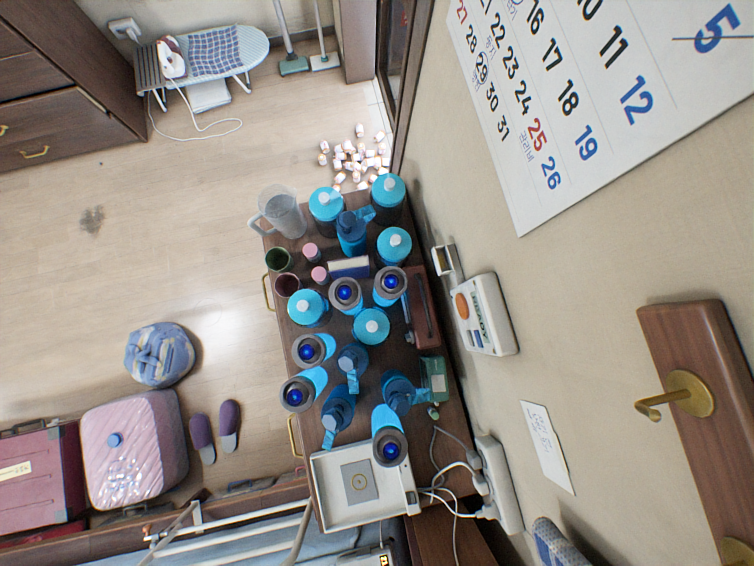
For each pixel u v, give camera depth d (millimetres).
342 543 1014
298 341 666
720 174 181
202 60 1673
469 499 1149
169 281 1686
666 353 225
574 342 353
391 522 1047
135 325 1647
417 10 557
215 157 1806
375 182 803
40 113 1414
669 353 222
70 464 1353
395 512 806
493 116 401
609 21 220
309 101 1866
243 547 1069
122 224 1739
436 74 561
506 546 805
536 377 457
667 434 257
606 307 294
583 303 324
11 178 1787
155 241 1723
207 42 1692
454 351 885
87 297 1672
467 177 535
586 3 234
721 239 188
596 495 373
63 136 1604
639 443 289
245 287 1681
